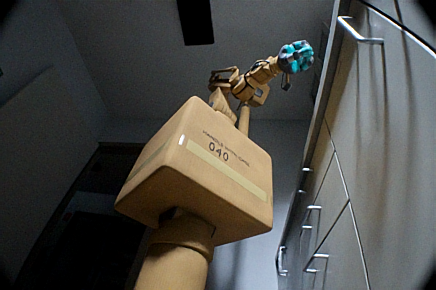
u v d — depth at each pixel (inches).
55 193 79.72
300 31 76.25
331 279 18.51
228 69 37.61
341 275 16.42
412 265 8.31
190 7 73.35
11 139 61.40
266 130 100.69
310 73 86.90
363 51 14.26
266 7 72.54
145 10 78.96
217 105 33.36
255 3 72.20
